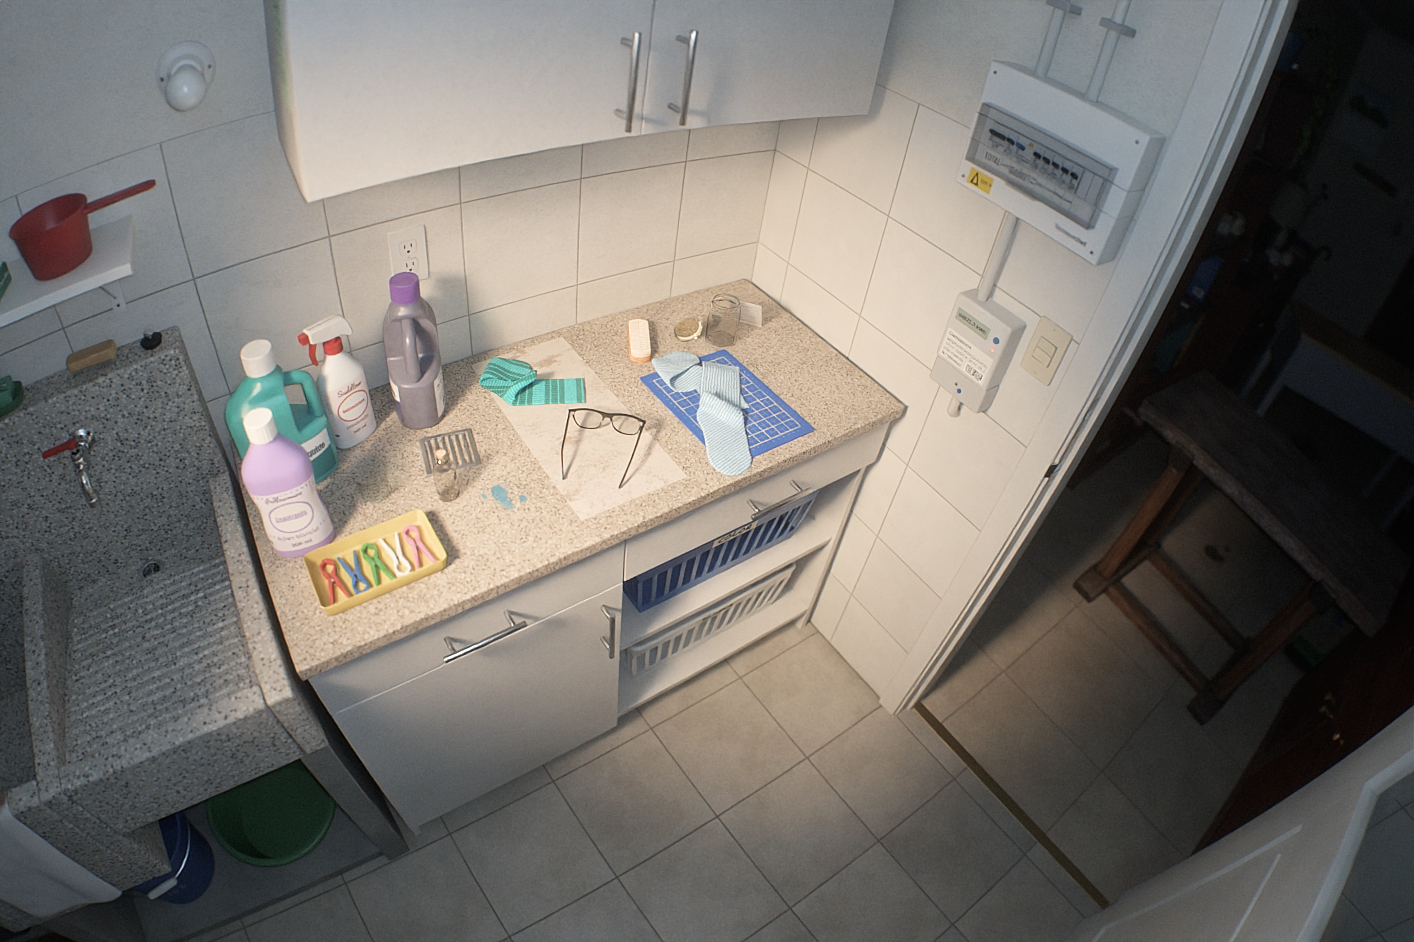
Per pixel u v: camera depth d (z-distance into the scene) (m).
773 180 1.676
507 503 1.230
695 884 1.628
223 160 0.920
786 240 1.720
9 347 0.821
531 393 1.428
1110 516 2.768
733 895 1.620
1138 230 1.015
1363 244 3.570
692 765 1.857
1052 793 1.897
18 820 0.671
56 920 0.878
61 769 0.733
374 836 1.410
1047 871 1.724
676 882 1.626
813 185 1.579
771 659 2.124
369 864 1.516
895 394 1.618
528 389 1.436
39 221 0.729
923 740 1.989
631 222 1.530
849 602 2.037
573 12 0.851
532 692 1.433
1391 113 3.052
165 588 1.085
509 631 1.170
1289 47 1.633
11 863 0.686
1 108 0.615
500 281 1.425
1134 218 1.025
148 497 1.091
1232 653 2.333
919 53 1.218
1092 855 1.761
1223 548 2.732
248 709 0.885
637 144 1.403
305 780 1.589
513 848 1.622
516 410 1.395
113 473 1.015
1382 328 3.647
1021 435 1.374
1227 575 2.621
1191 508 2.884
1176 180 0.930
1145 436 3.206
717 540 1.618
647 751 1.867
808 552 1.886
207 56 0.790
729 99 1.102
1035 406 1.323
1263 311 2.758
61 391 0.877
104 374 0.918
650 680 1.892
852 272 1.587
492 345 1.518
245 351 0.996
